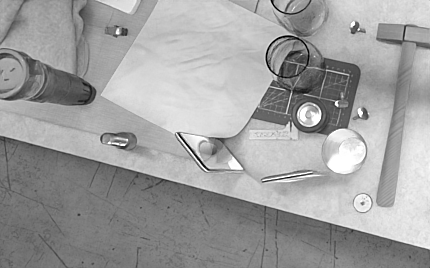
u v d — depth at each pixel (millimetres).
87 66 878
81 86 823
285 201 852
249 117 865
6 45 870
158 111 868
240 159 861
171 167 862
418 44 865
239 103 868
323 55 880
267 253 1725
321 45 882
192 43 881
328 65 875
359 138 821
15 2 855
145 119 868
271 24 886
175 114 867
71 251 1738
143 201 1754
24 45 865
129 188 1760
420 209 846
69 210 1755
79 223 1749
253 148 863
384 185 830
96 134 866
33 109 873
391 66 875
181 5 889
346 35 883
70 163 1774
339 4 890
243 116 866
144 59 879
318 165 858
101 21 890
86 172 1769
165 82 874
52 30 870
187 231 1739
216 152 789
